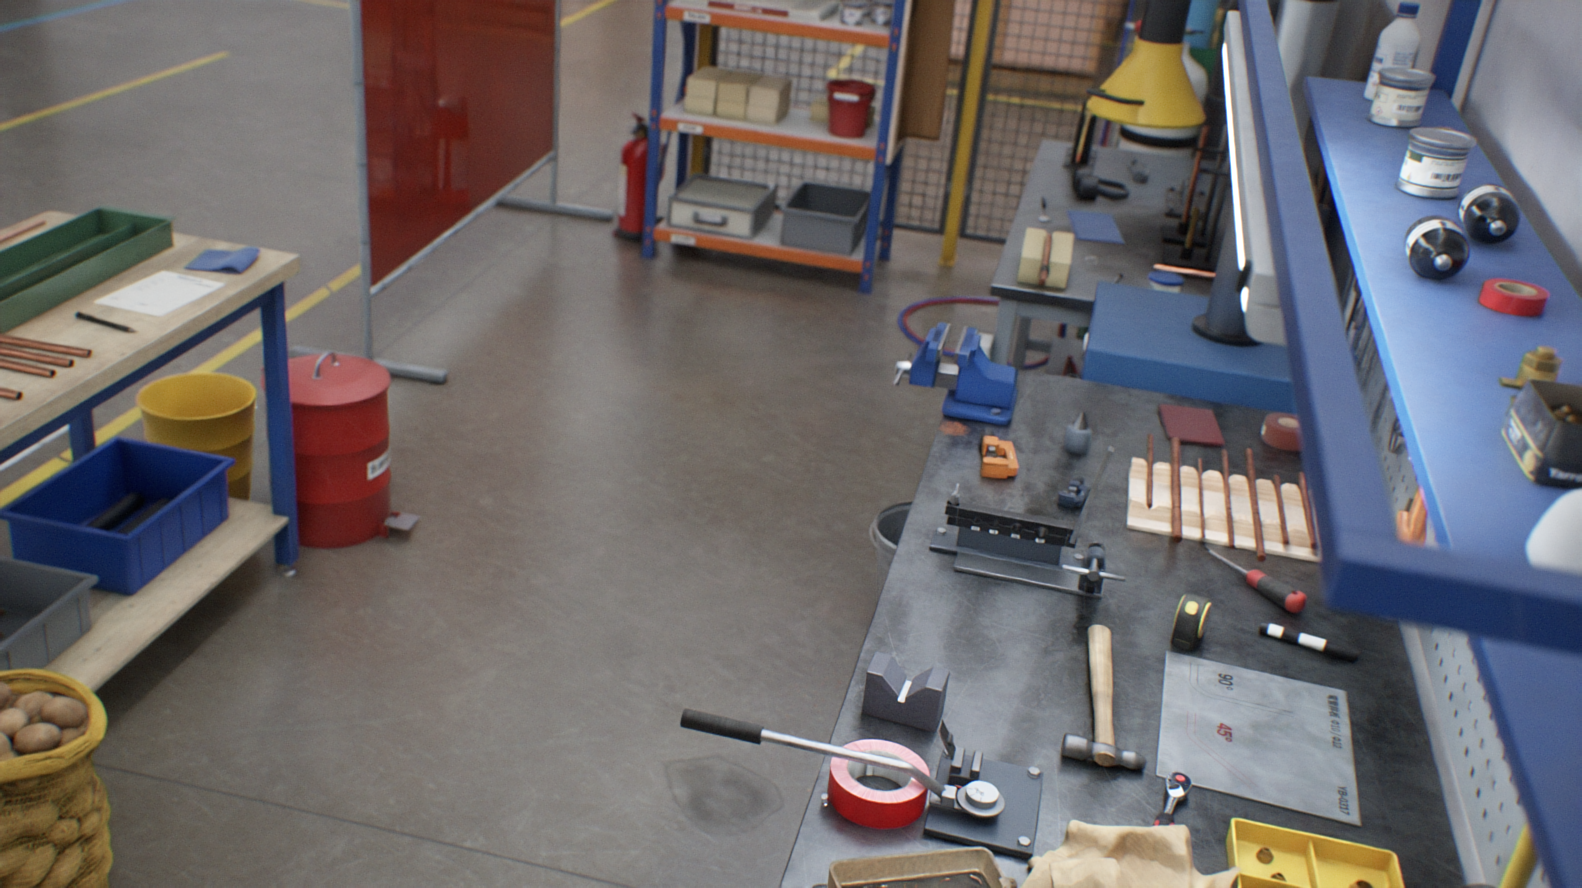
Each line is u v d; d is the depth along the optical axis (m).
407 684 3.414
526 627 3.649
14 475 4.112
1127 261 3.899
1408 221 1.983
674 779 3.191
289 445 3.637
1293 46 3.023
